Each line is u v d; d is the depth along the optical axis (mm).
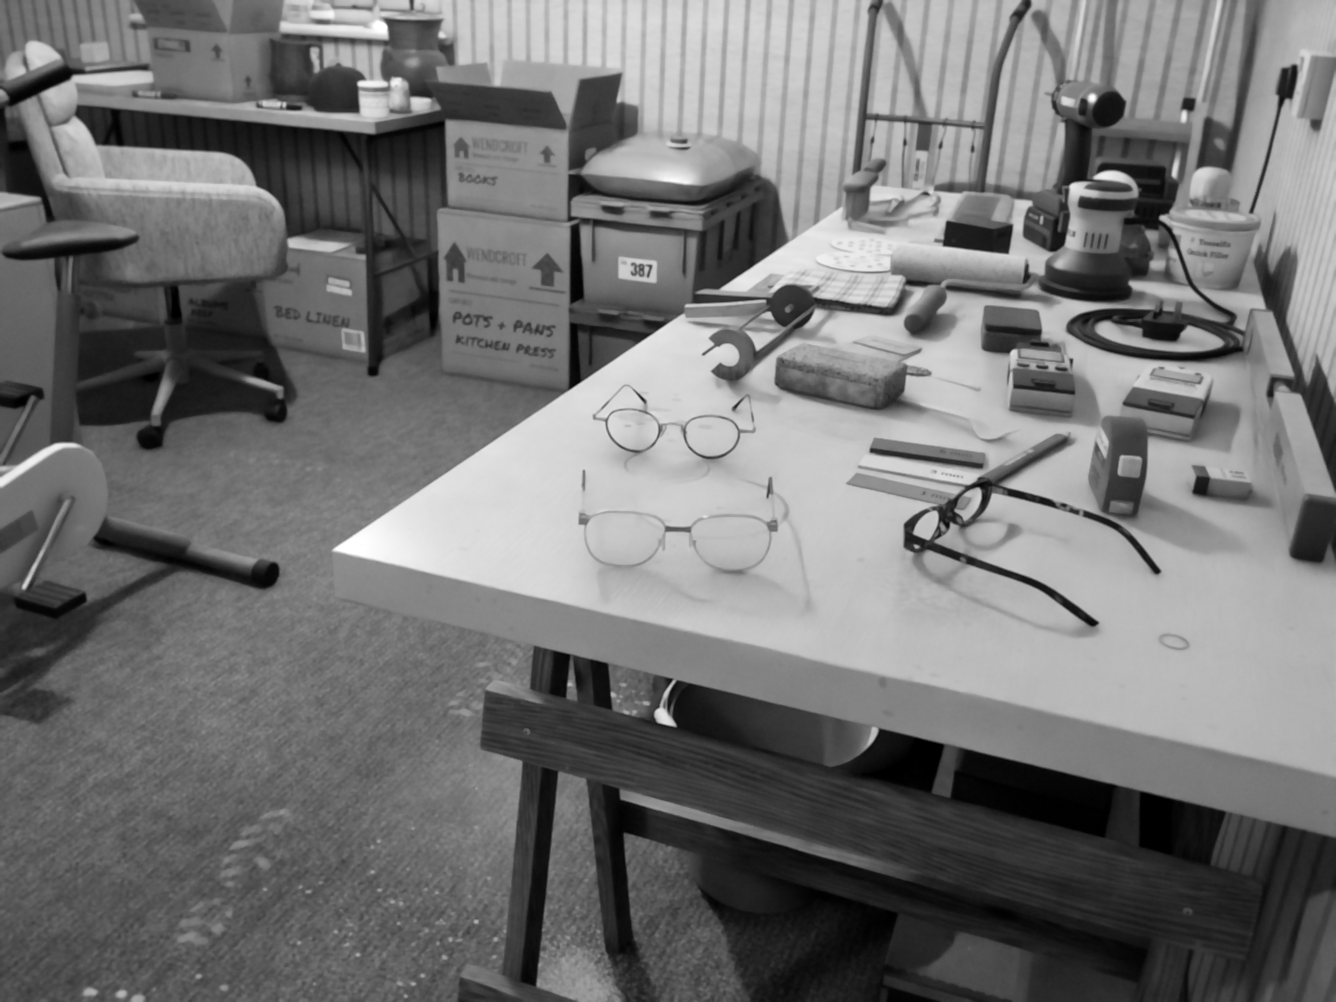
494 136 3477
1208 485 1032
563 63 3824
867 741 1663
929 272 1668
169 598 2423
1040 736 729
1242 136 3098
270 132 4300
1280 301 1795
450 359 3760
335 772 1934
